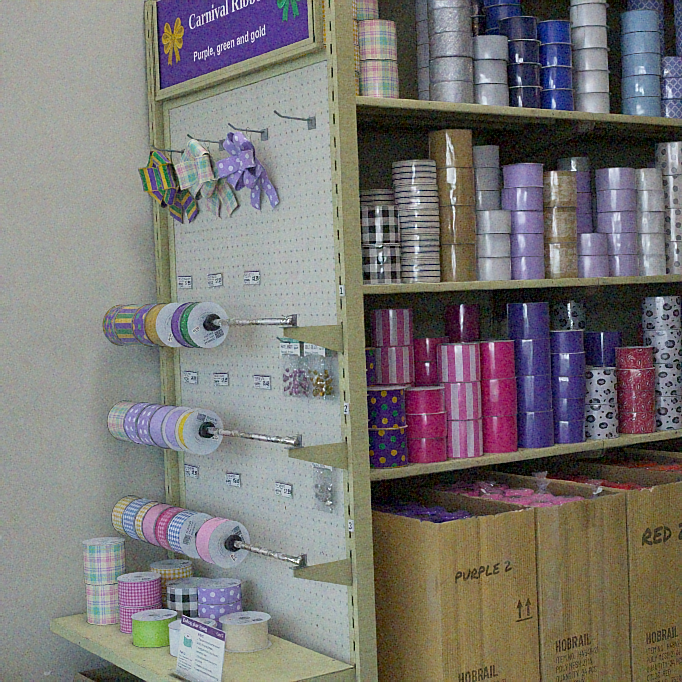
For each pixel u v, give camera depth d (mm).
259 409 3138
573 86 3762
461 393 3432
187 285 3413
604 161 4355
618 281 3735
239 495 3244
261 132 3042
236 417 3236
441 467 3357
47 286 3357
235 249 3195
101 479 3448
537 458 3927
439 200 3425
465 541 2962
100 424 3446
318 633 2966
